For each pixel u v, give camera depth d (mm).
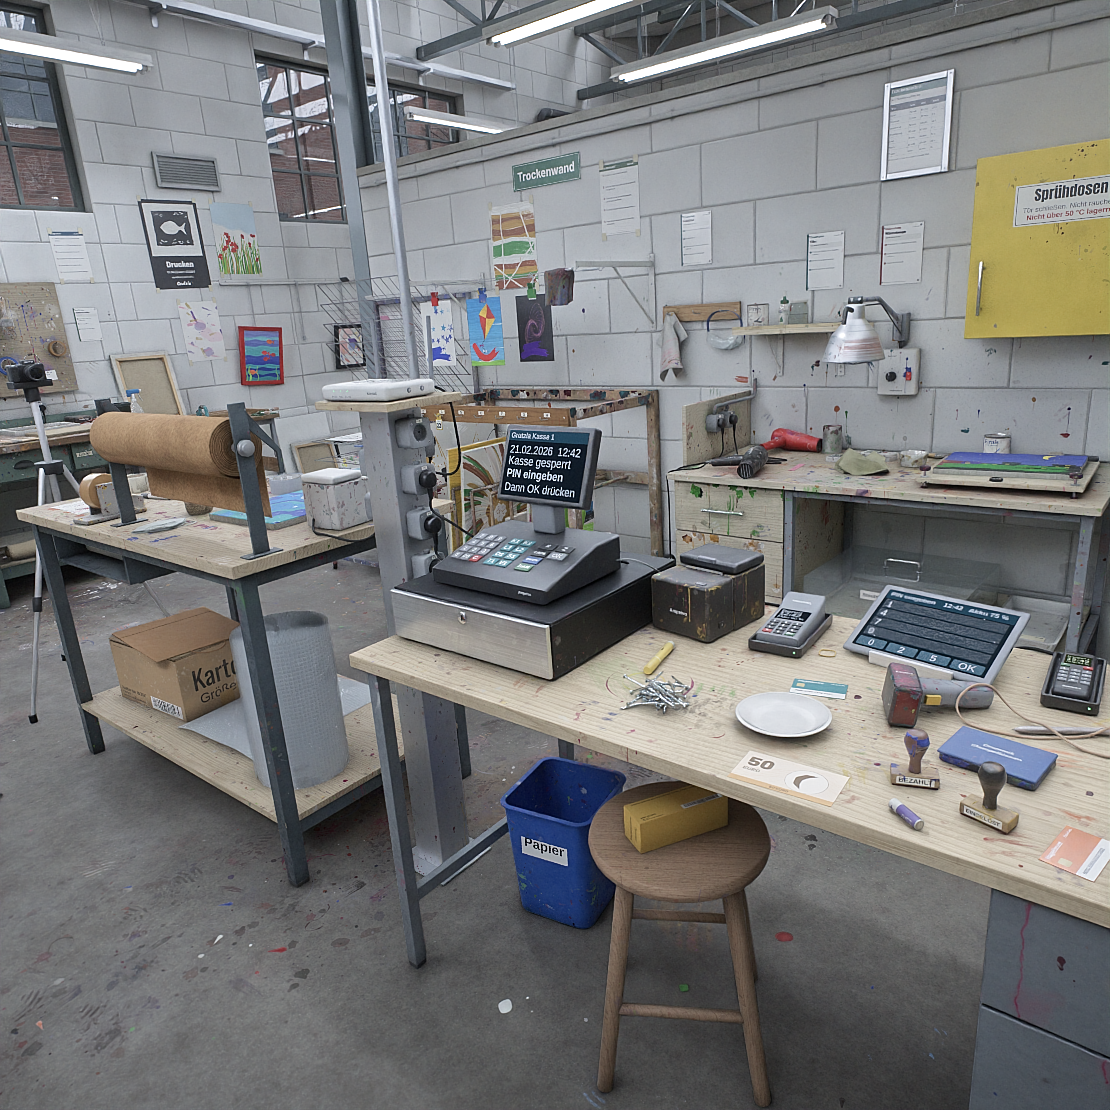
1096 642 2904
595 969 1775
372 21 1678
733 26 9410
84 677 2784
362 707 2624
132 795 2576
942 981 1685
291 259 6523
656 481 3907
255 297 6327
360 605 4181
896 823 983
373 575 4666
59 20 5081
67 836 2384
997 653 1313
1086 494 2406
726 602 1544
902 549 3304
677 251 3579
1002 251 2614
